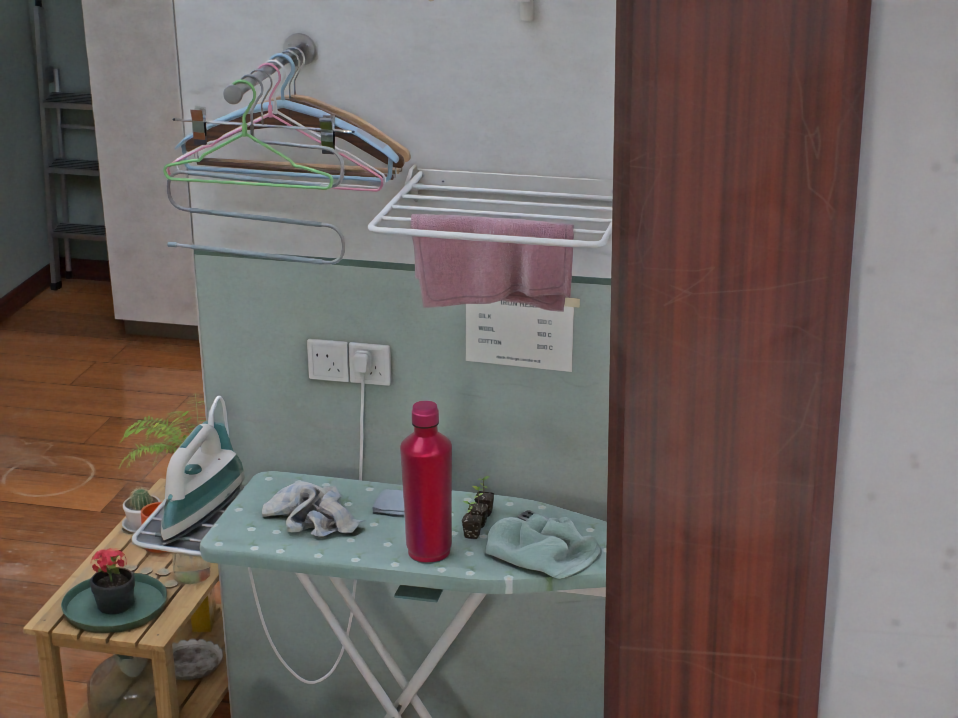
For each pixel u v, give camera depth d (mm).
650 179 335
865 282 347
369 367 3406
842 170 326
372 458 3507
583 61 3080
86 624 3507
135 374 5853
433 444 2971
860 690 384
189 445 3238
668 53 325
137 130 5786
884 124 334
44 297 6536
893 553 369
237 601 3730
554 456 3402
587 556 3053
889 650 378
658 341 348
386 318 3376
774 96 323
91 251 6666
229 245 3399
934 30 325
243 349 3482
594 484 3405
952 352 348
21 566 4672
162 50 5650
